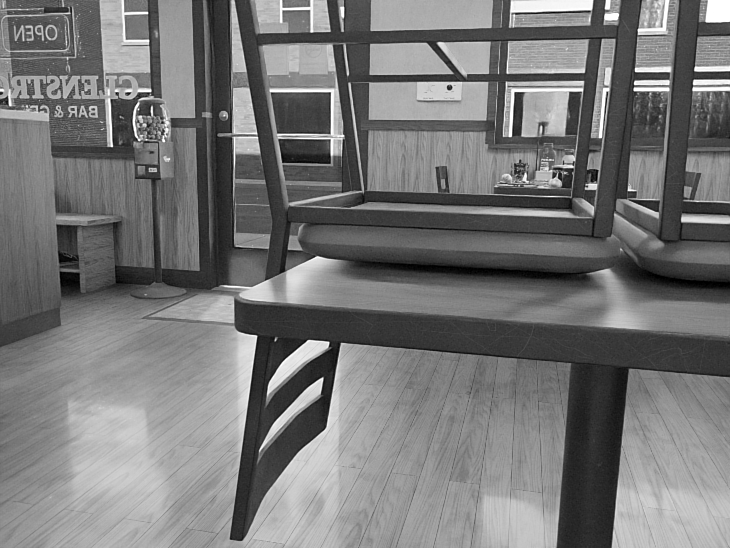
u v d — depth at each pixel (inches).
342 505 66.89
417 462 76.53
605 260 27.80
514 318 22.20
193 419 87.48
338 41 28.53
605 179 27.00
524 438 83.67
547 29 26.51
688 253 26.69
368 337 23.14
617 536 62.53
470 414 91.03
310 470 74.09
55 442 79.99
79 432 82.89
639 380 106.53
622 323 21.83
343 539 61.04
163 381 101.59
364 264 32.42
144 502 66.78
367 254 29.92
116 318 138.68
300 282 27.61
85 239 160.79
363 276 29.24
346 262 32.91
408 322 22.70
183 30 158.78
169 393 96.64
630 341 21.09
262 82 29.57
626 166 40.74
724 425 89.26
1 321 116.57
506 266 28.76
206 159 162.98
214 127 164.54
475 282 28.38
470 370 109.66
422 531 62.59
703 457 79.53
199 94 160.43
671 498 69.76
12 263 118.20
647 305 24.60
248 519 34.83
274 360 34.92
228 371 106.74
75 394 95.60
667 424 89.13
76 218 161.57
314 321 23.51
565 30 26.36
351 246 29.89
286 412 90.41
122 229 172.15
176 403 92.88
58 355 113.33
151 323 135.24
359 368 109.51
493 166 147.43
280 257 31.04
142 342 121.84
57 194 174.83
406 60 147.83
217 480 71.46
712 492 71.24
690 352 20.72
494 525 63.87
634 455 79.60
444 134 148.71
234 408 91.47
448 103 147.33
